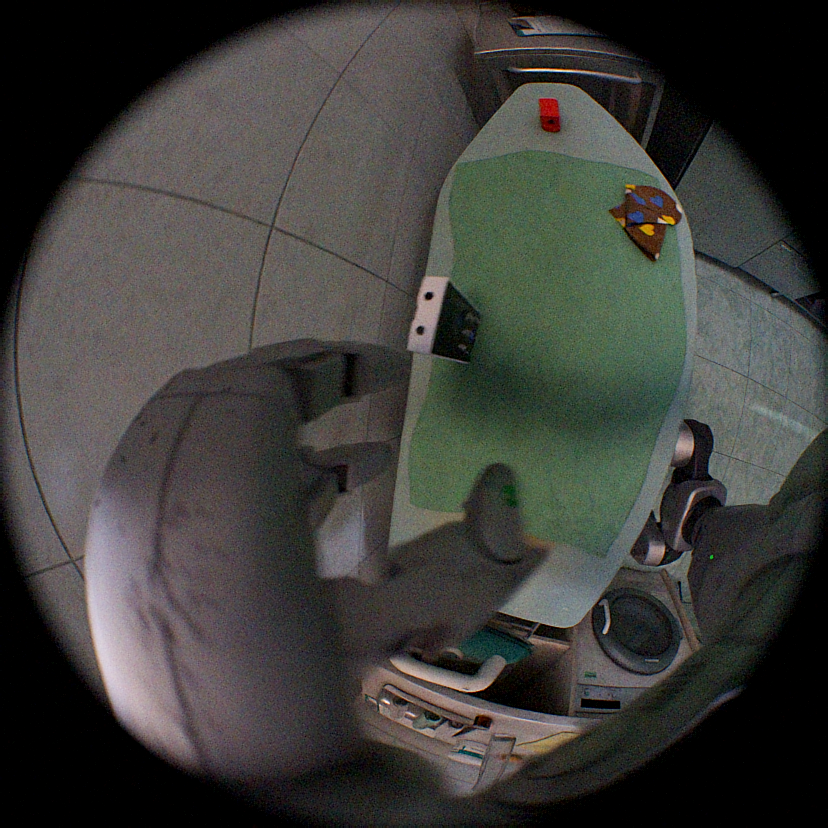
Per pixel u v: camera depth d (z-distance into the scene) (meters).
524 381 0.265
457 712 0.358
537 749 0.254
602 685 0.329
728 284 0.448
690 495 0.237
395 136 0.217
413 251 0.356
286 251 0.177
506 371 0.273
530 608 0.291
